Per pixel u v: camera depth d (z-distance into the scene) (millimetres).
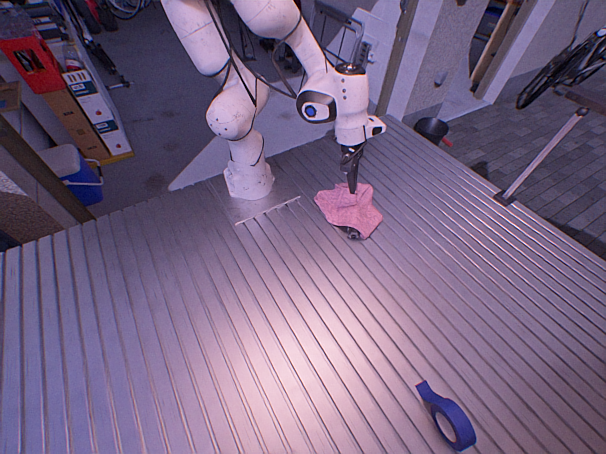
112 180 2363
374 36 2668
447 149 2741
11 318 743
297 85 3483
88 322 741
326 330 754
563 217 2223
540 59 3137
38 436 592
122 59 3831
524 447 599
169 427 607
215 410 628
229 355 699
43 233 1560
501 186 2429
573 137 2919
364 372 682
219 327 741
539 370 694
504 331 752
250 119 763
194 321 750
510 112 3201
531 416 634
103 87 2642
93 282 812
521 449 607
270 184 1045
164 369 676
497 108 3249
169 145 2676
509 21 2995
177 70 3663
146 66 3715
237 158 890
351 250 916
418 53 2165
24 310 757
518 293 822
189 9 605
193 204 1009
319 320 760
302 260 874
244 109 729
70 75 1983
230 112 700
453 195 1068
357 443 603
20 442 587
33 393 640
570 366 703
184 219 966
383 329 755
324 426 624
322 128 2913
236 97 720
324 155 1200
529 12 2658
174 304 777
